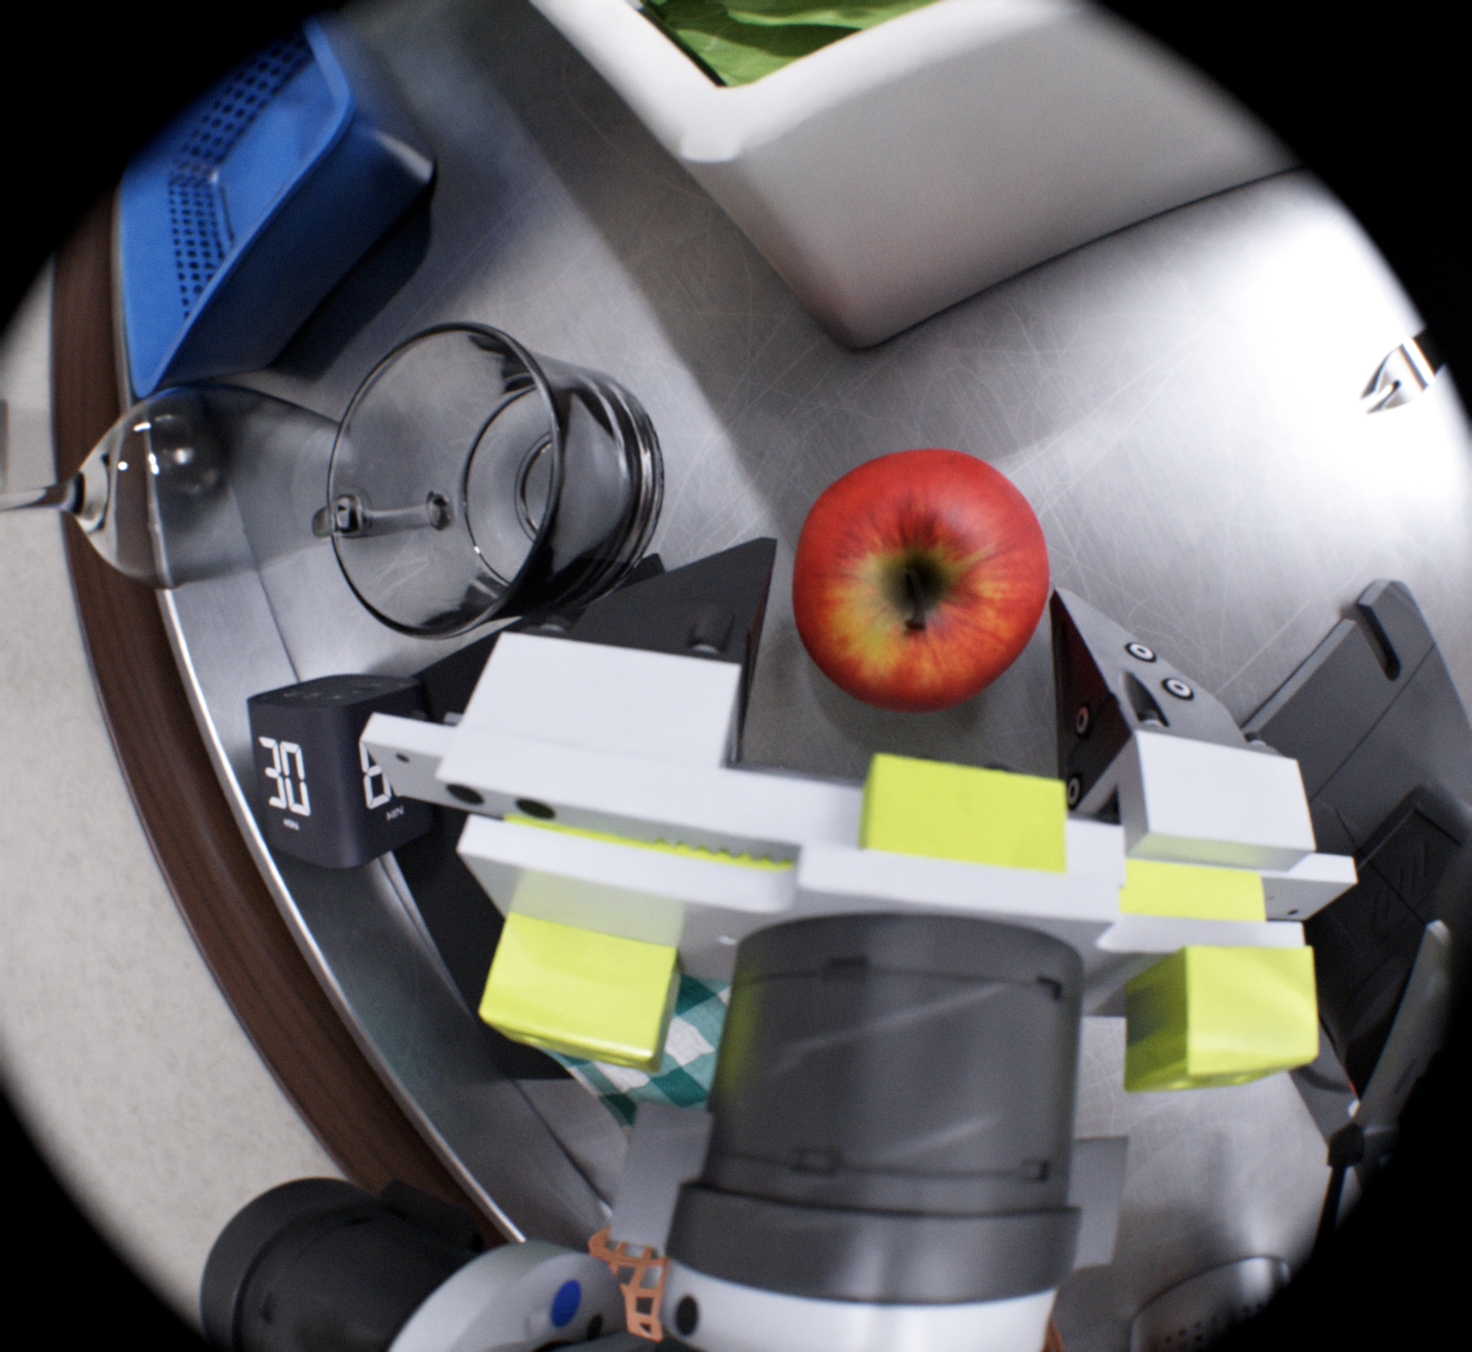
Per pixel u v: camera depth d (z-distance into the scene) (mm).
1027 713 207
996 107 84
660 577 152
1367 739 156
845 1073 79
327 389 272
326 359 270
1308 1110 179
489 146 221
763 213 104
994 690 209
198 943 237
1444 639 144
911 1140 71
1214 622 180
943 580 154
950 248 141
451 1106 282
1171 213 151
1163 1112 213
